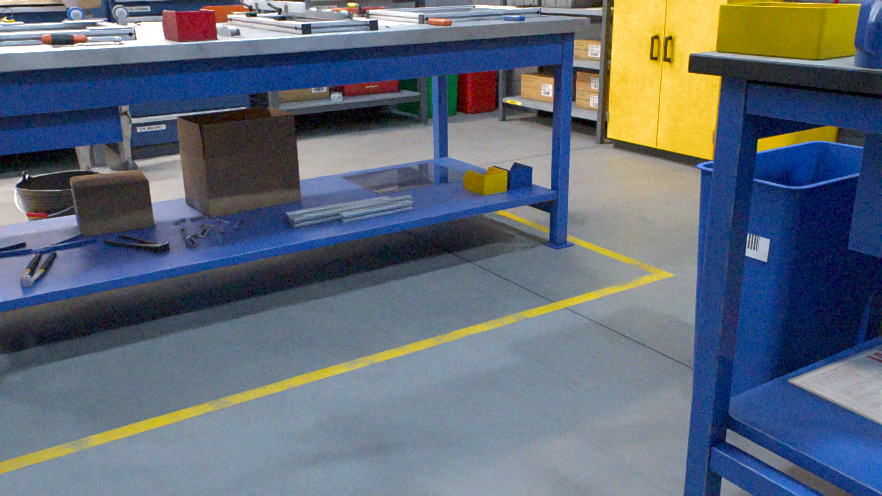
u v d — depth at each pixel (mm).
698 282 1994
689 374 2194
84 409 2071
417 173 3419
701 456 1578
